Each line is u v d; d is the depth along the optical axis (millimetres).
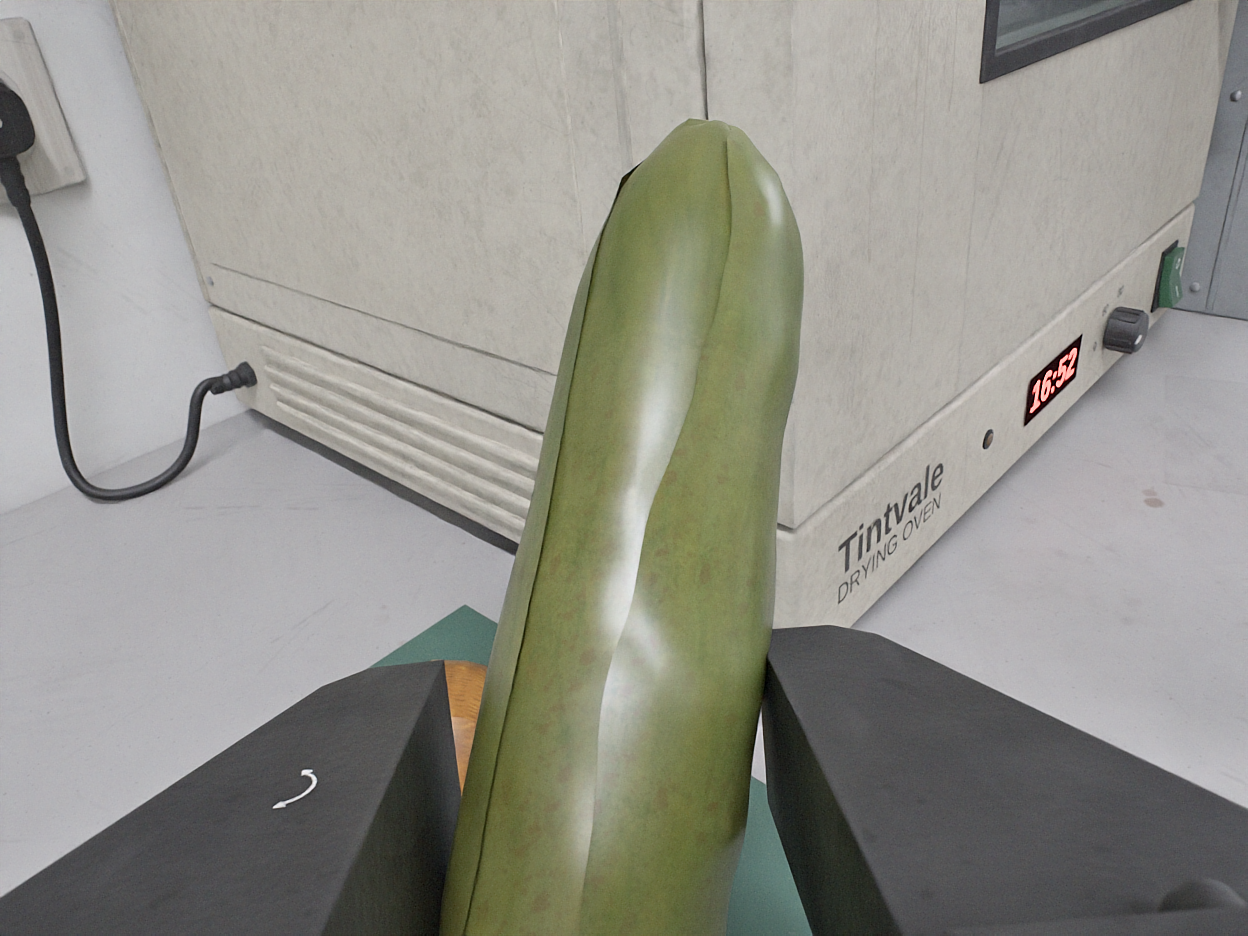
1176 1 419
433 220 356
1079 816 77
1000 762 87
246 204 457
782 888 277
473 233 342
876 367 305
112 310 536
